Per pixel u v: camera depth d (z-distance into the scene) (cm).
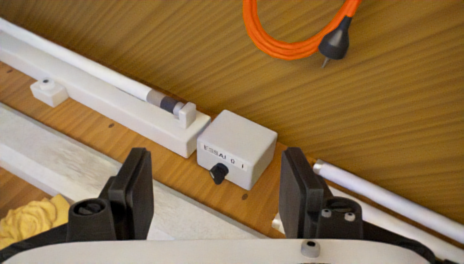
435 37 47.0
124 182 12.5
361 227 10.5
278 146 73.0
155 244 8.6
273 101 67.9
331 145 66.9
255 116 72.7
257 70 65.6
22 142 64.6
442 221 58.4
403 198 61.1
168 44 73.6
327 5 51.9
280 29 58.2
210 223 55.6
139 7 71.7
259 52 63.0
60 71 78.5
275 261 7.9
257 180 67.2
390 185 65.2
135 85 70.7
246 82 68.6
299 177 13.2
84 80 76.9
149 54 78.4
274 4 56.2
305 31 56.1
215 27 64.8
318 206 12.3
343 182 63.7
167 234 54.0
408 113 55.2
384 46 51.1
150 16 71.6
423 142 56.8
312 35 55.9
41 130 66.7
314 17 54.0
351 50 54.0
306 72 60.4
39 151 63.4
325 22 53.6
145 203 14.5
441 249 55.4
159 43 74.8
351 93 58.3
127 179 12.7
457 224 58.1
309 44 49.2
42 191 63.4
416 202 64.4
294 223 13.3
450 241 60.6
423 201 63.5
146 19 72.6
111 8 76.1
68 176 60.2
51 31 93.1
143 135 72.9
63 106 77.8
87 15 81.6
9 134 65.7
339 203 11.9
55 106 77.5
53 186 60.4
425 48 48.5
